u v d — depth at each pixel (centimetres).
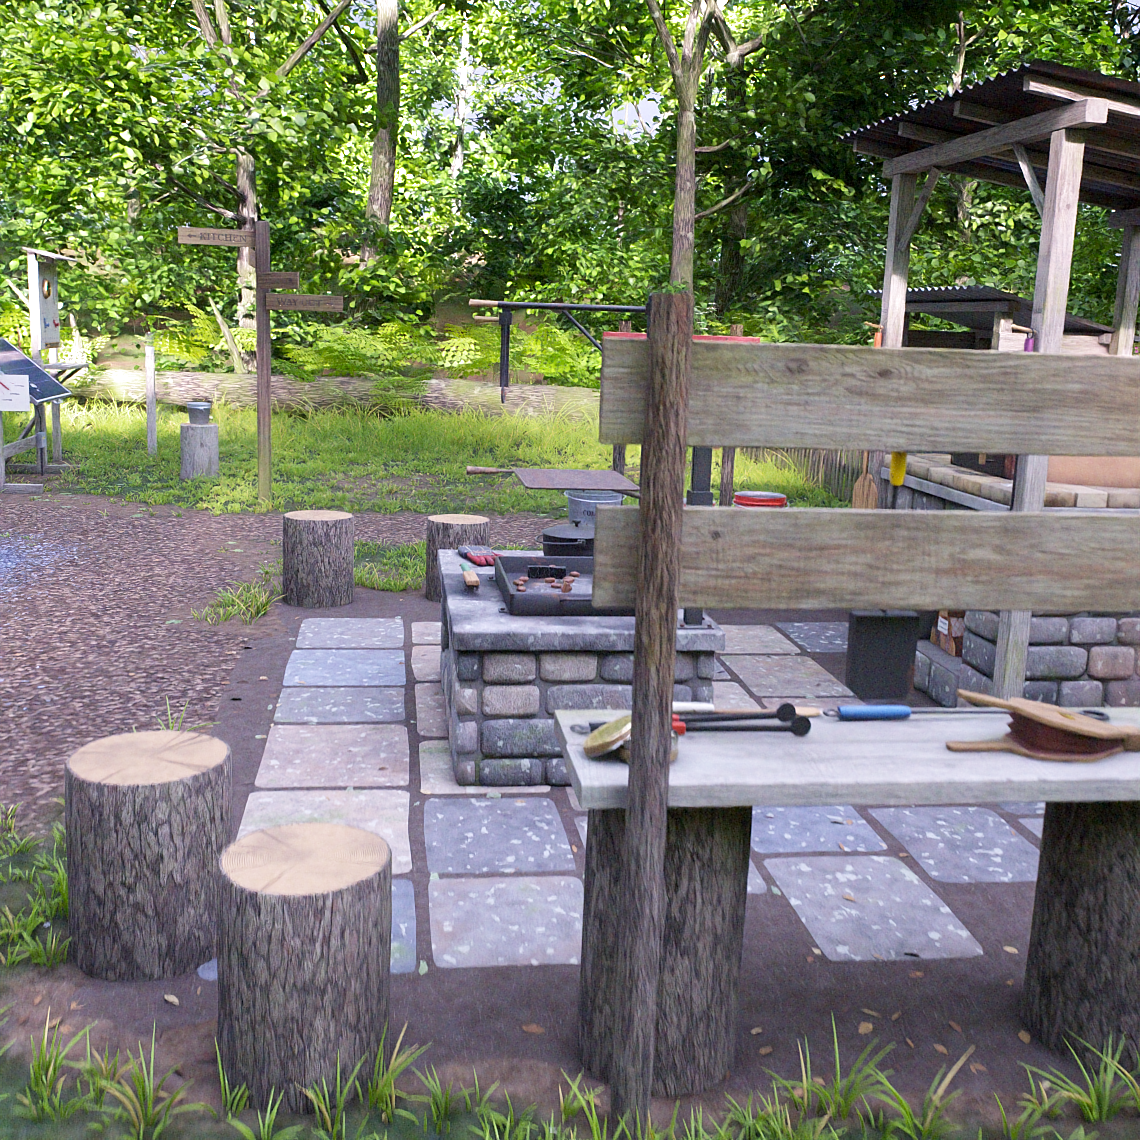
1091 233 1219.8
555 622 387.5
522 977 274.9
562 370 1591.1
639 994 215.0
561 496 1011.7
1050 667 446.0
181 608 598.1
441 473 1144.2
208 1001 260.8
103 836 261.5
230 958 224.8
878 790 222.0
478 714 380.7
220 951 229.0
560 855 337.7
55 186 1613.7
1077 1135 228.4
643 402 201.9
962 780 224.0
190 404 1034.9
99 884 264.2
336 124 1480.7
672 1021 231.8
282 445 1303.6
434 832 349.6
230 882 222.5
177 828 264.7
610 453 1364.5
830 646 571.8
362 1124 216.2
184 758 276.2
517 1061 244.0
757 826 362.6
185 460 1039.1
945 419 209.3
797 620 620.7
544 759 386.4
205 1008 258.2
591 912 237.2
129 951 266.2
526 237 3058.2
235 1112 225.6
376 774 391.8
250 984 222.2
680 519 201.4
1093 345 560.3
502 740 382.0
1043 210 411.6
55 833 335.2
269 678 489.4
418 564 708.2
